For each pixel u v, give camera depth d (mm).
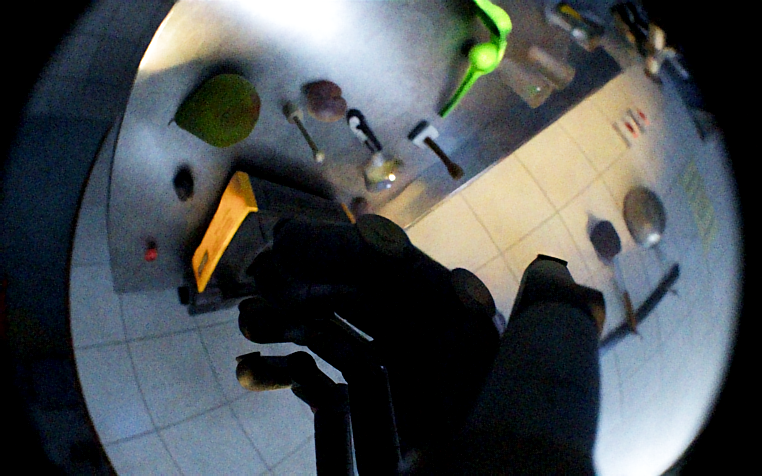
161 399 259
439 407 78
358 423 97
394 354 101
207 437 288
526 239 463
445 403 64
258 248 329
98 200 273
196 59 104
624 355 284
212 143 152
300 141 287
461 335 70
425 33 183
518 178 464
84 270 205
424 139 392
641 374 226
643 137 205
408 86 273
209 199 277
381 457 81
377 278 84
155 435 196
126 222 187
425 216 594
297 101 222
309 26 134
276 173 319
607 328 331
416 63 233
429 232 590
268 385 98
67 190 315
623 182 290
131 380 222
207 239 293
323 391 117
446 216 565
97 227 262
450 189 540
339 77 216
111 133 320
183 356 360
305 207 339
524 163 451
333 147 334
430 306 80
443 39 198
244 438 352
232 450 309
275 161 296
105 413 126
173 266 339
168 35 61
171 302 400
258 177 304
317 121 269
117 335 240
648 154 208
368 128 313
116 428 129
